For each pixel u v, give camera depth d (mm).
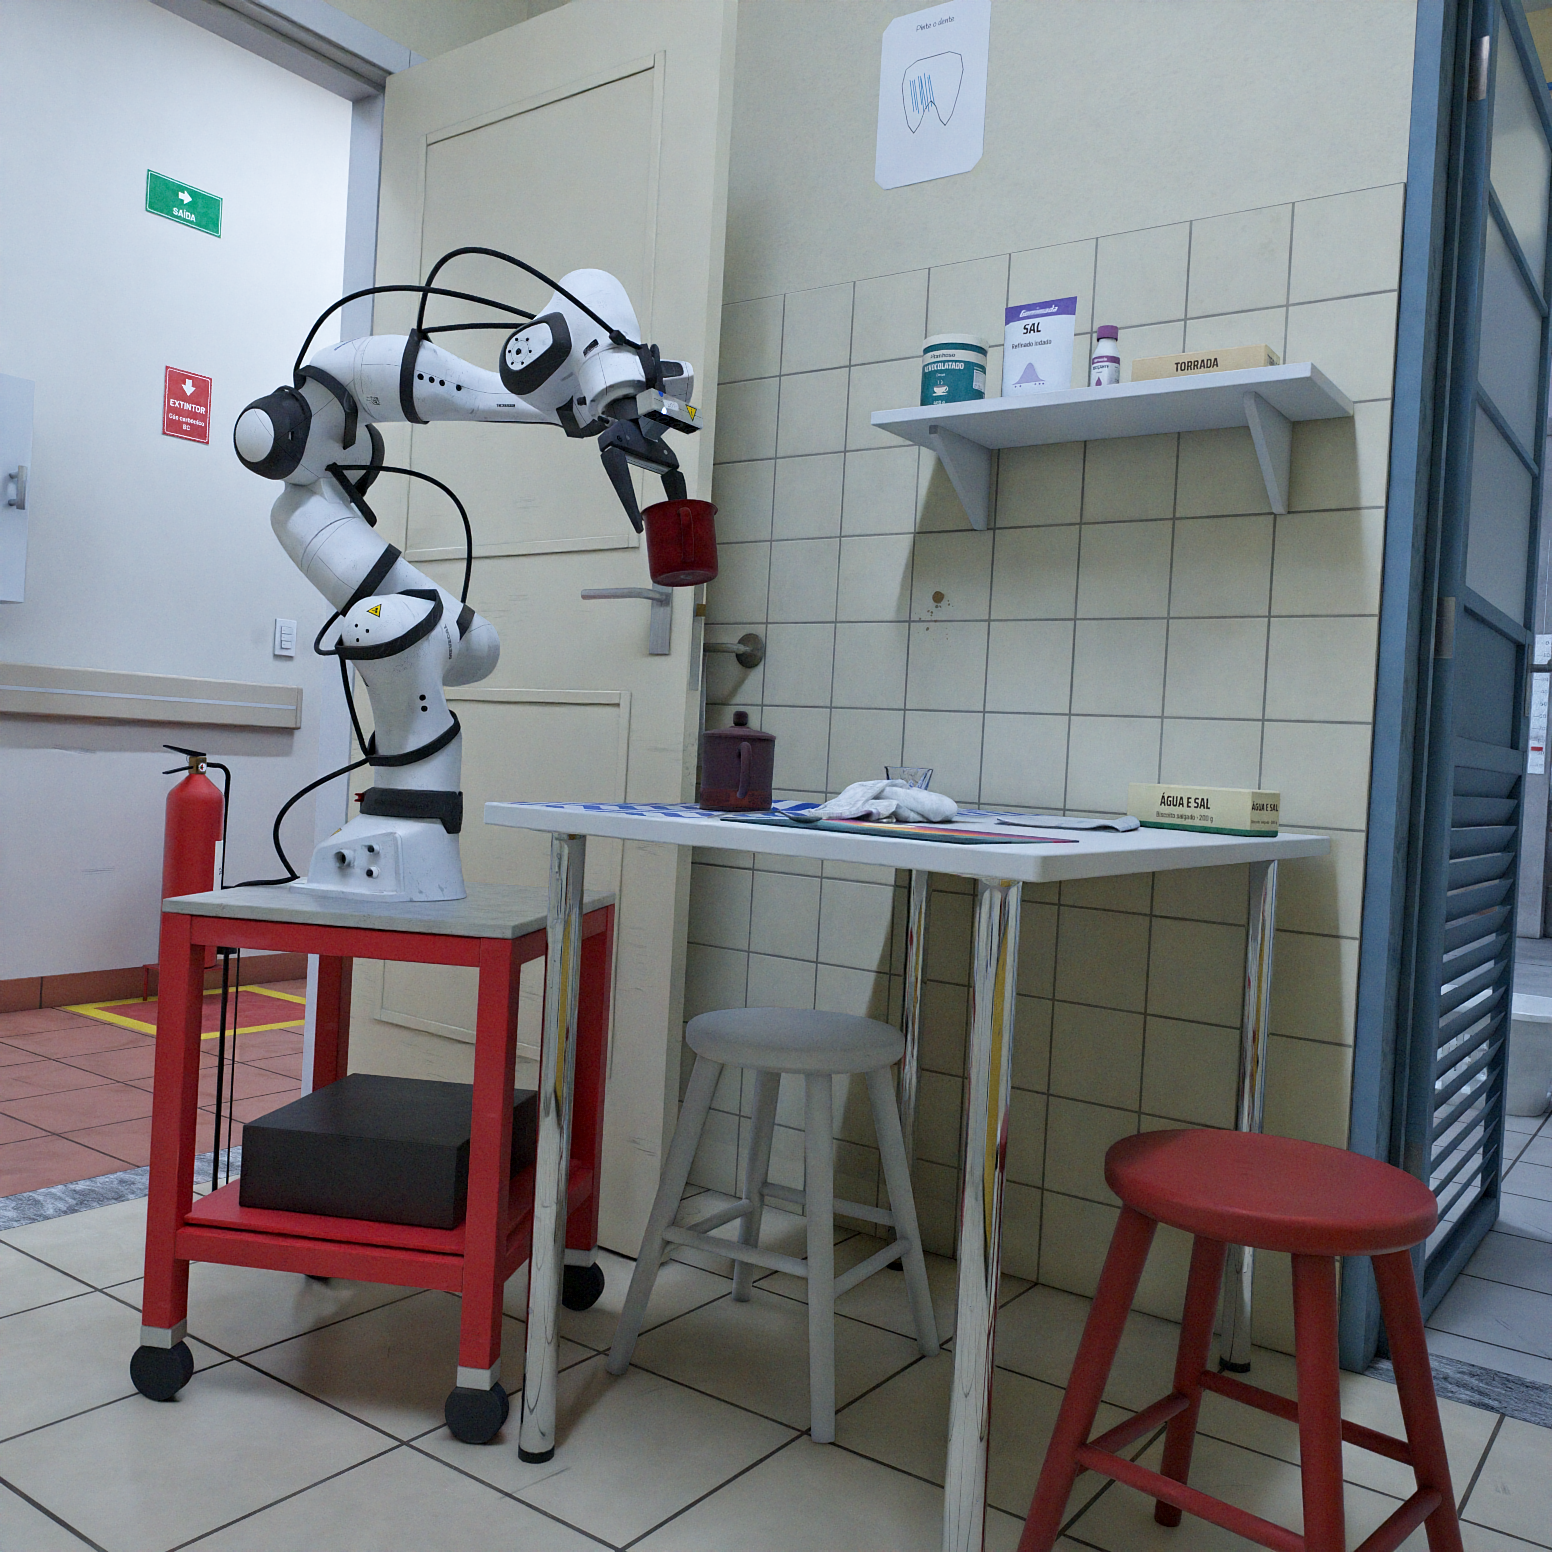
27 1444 1557
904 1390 1810
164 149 4048
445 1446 1603
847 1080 2427
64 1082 3108
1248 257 2058
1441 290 1997
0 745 3759
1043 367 2096
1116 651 2161
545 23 2403
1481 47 2033
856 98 2473
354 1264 1626
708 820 1431
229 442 4263
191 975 1665
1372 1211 1196
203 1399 1683
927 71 2388
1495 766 2378
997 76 2313
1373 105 1969
